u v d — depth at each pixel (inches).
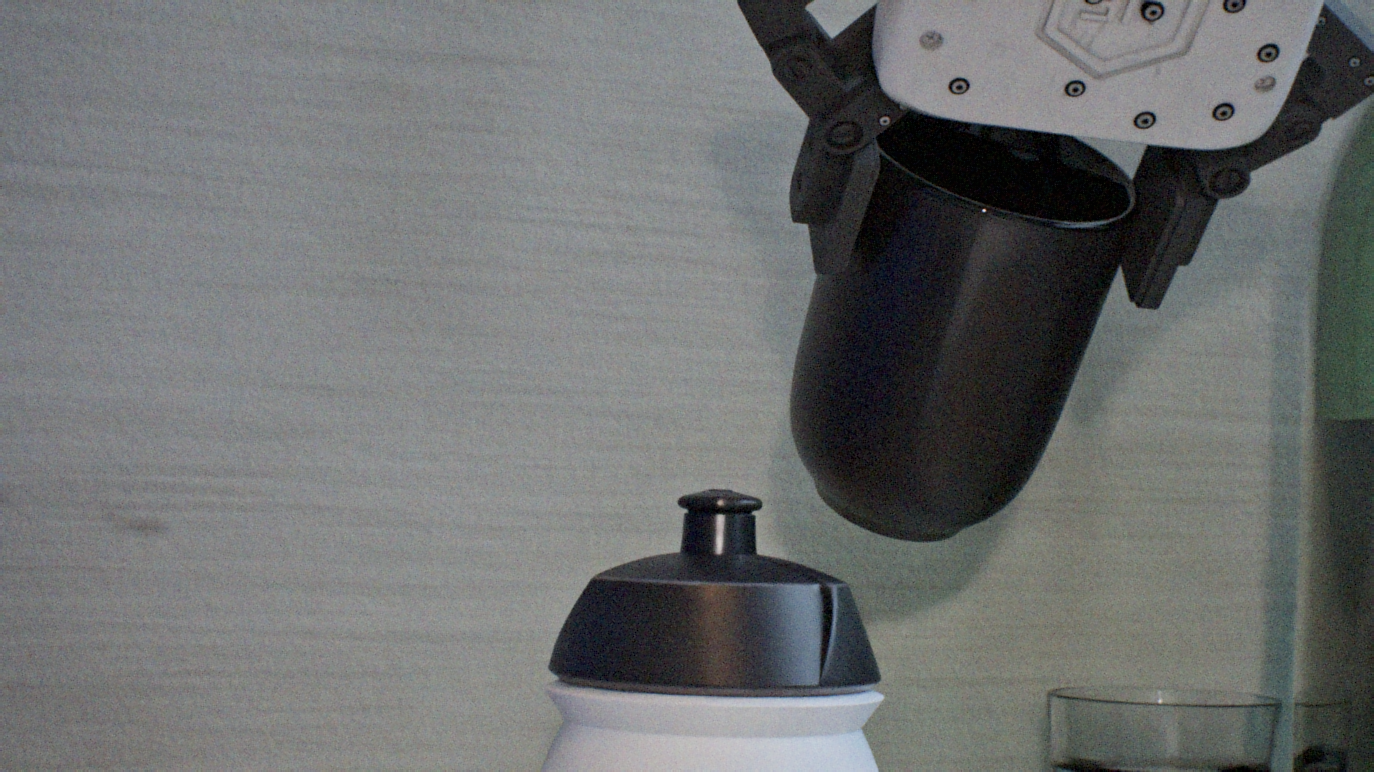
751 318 37.55
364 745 35.14
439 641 35.59
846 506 28.23
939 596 38.70
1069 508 39.63
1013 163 28.61
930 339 26.68
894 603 38.40
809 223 26.66
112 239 33.90
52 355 33.56
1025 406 27.22
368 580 35.21
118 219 33.94
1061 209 28.41
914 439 27.20
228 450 34.47
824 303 27.55
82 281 33.73
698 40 37.30
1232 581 40.81
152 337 34.09
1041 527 39.42
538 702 36.15
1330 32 25.35
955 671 38.79
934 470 27.36
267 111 34.76
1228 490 40.81
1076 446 39.70
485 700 35.84
